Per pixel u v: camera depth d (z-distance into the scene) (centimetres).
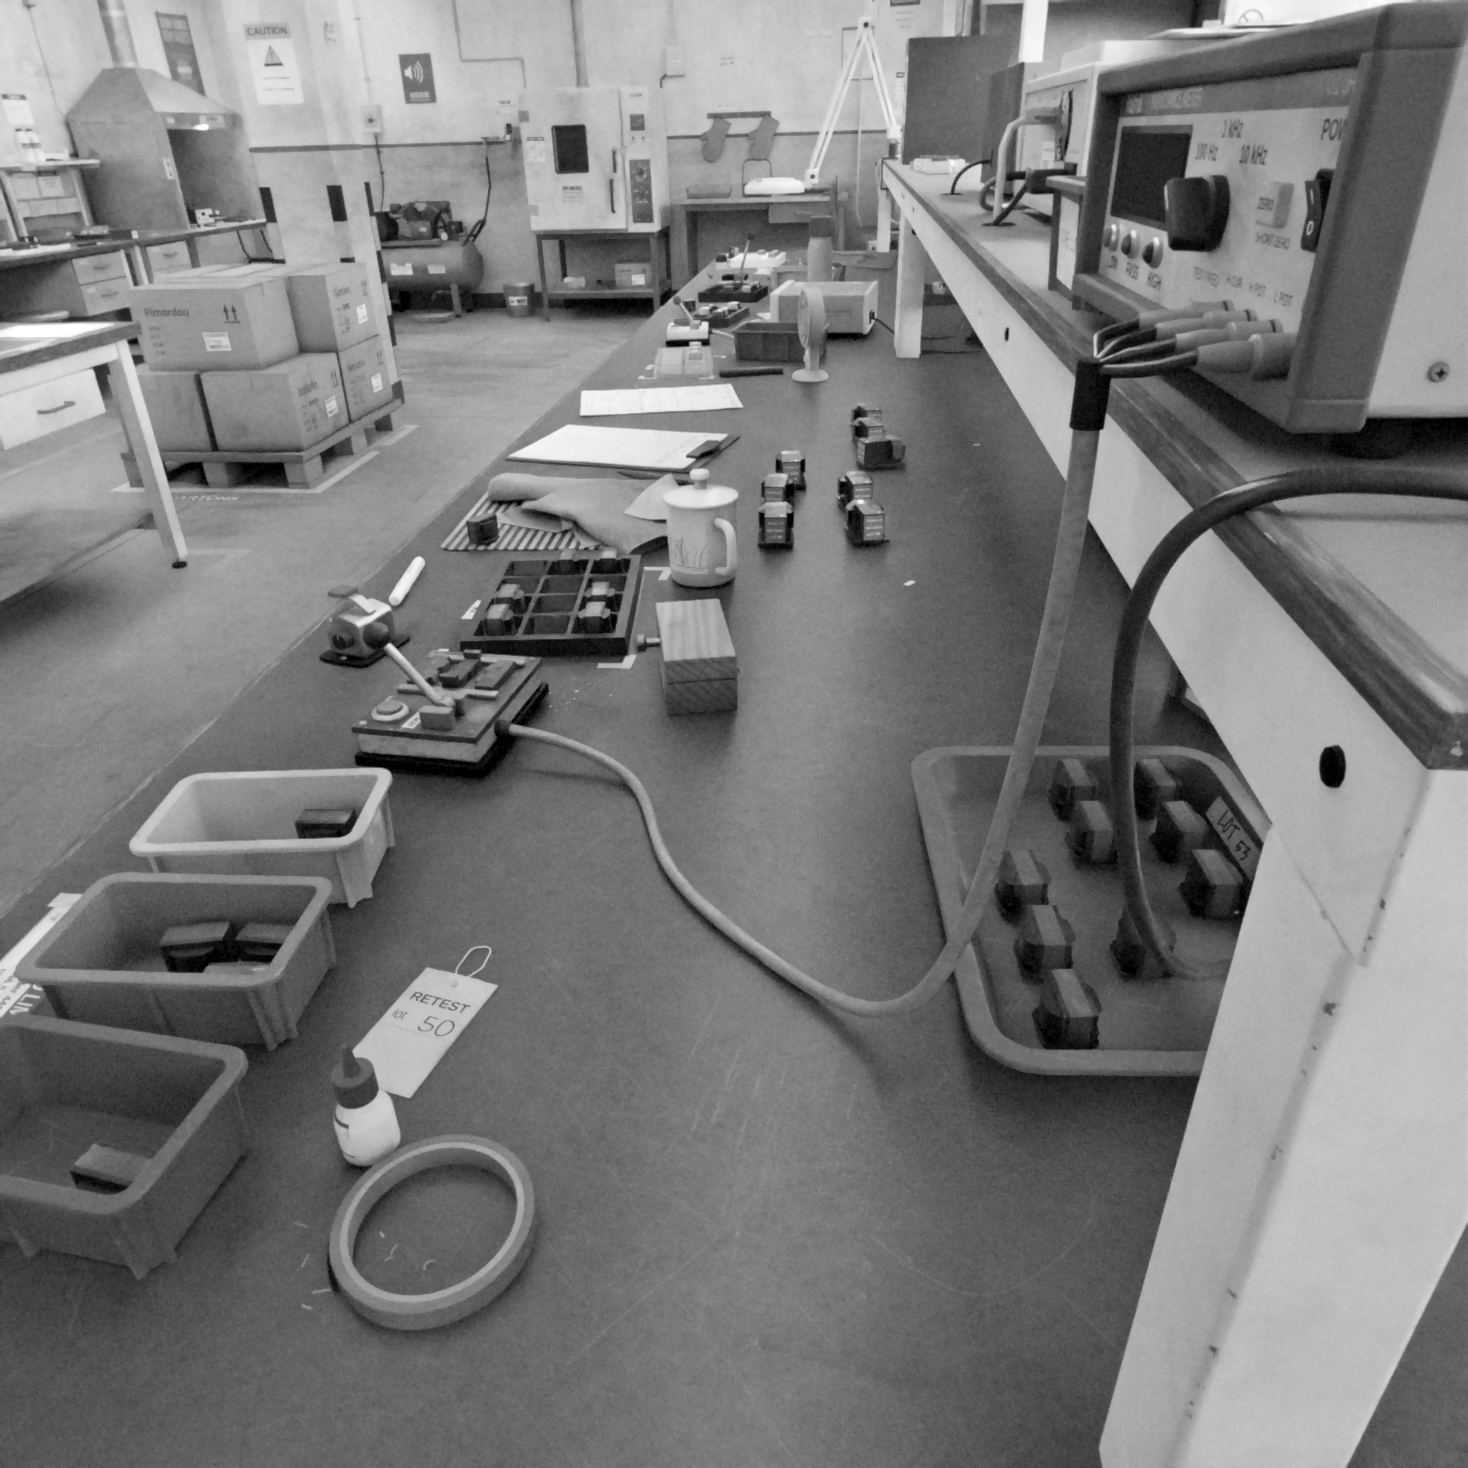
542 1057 58.2
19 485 439.7
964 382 210.3
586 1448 40.8
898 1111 54.4
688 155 802.1
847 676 98.1
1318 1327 27.9
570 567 117.7
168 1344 44.8
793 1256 47.5
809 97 775.3
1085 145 90.1
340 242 490.5
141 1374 43.7
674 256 837.9
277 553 357.5
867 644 104.1
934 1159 51.8
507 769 85.0
